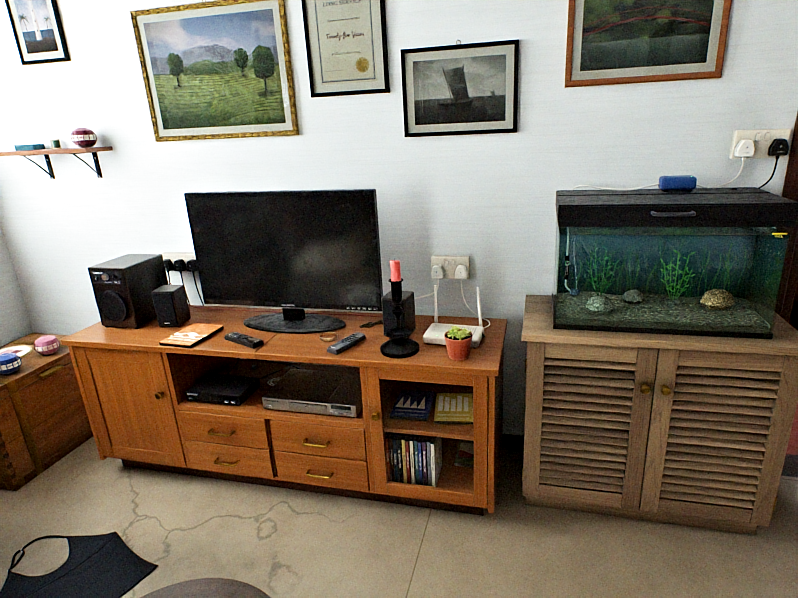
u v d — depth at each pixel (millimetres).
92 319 2536
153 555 1725
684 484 1634
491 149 1817
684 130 1654
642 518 1767
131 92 2084
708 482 1621
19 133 2282
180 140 2086
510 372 2080
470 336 1612
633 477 1670
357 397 1819
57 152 2099
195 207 1891
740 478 1589
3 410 2011
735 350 1447
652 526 1740
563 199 1573
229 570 1651
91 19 2024
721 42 1542
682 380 1528
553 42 1663
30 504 1997
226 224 1883
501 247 1923
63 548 1774
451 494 1752
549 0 1628
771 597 1469
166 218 2240
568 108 1715
